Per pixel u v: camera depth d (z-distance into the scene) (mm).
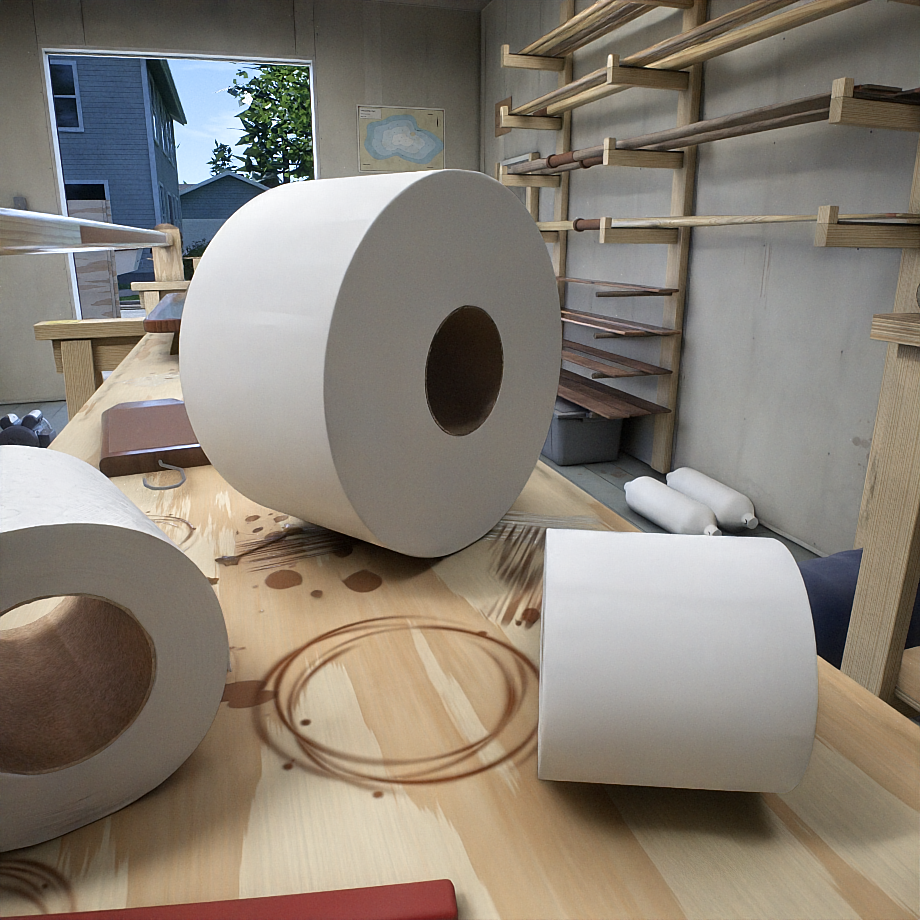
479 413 402
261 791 224
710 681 188
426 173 330
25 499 202
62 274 4333
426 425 357
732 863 197
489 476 411
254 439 341
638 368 2914
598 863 198
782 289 2314
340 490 320
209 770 233
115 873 193
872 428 2024
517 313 404
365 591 355
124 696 221
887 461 1156
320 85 4472
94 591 196
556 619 197
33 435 3211
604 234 2673
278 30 4312
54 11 3939
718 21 2018
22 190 4143
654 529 2494
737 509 2404
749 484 2559
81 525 190
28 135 4073
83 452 590
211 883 191
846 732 250
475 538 411
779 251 2310
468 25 4632
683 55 2452
